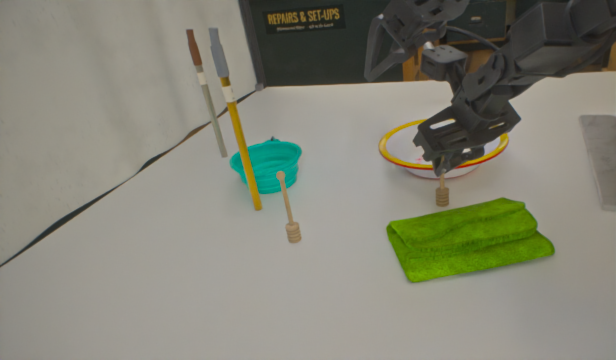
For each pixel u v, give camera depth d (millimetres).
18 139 771
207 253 692
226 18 1287
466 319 514
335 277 605
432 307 536
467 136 599
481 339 488
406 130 891
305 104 1247
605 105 974
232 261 666
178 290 625
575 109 977
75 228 810
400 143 872
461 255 584
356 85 1336
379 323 525
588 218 646
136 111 1000
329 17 2802
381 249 645
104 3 911
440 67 597
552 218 657
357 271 610
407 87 1258
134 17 970
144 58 999
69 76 835
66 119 839
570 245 602
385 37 2769
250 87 1407
